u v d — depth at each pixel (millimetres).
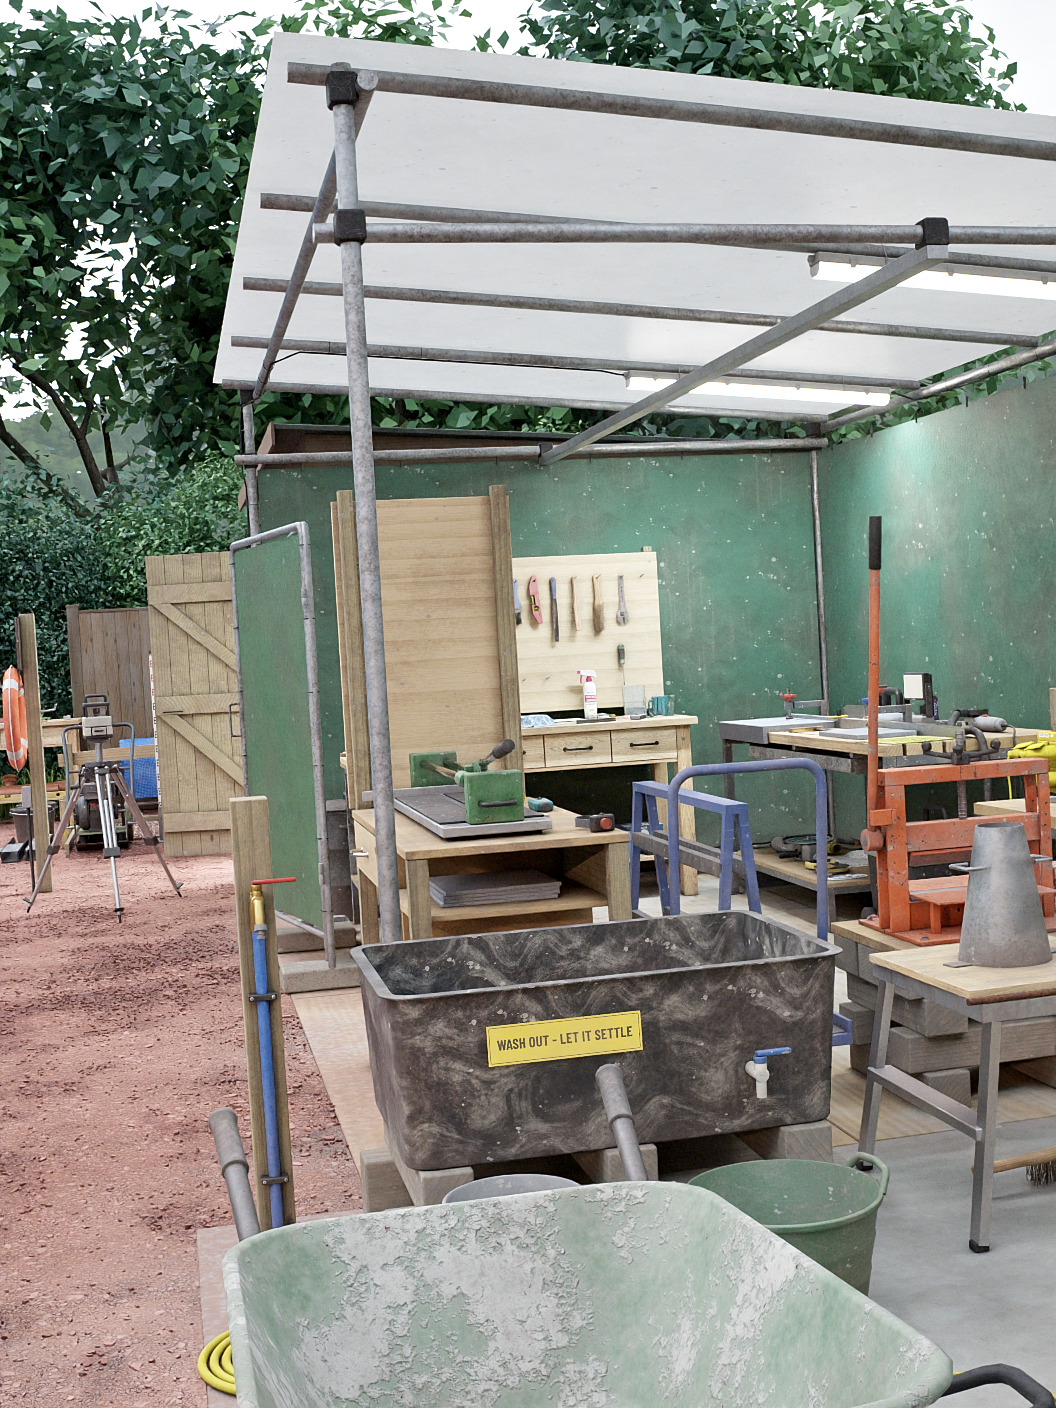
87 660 14525
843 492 8530
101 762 8551
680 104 4020
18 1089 5049
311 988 6292
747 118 4059
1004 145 4215
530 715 8118
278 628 6638
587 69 3857
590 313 6262
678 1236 2110
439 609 5163
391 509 5121
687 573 8733
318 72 3822
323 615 8311
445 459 8728
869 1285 3172
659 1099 3174
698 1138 3643
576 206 4994
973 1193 3333
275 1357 1788
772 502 8823
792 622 8868
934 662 7654
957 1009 3425
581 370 7391
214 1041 5566
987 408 6993
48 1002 6375
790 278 5838
